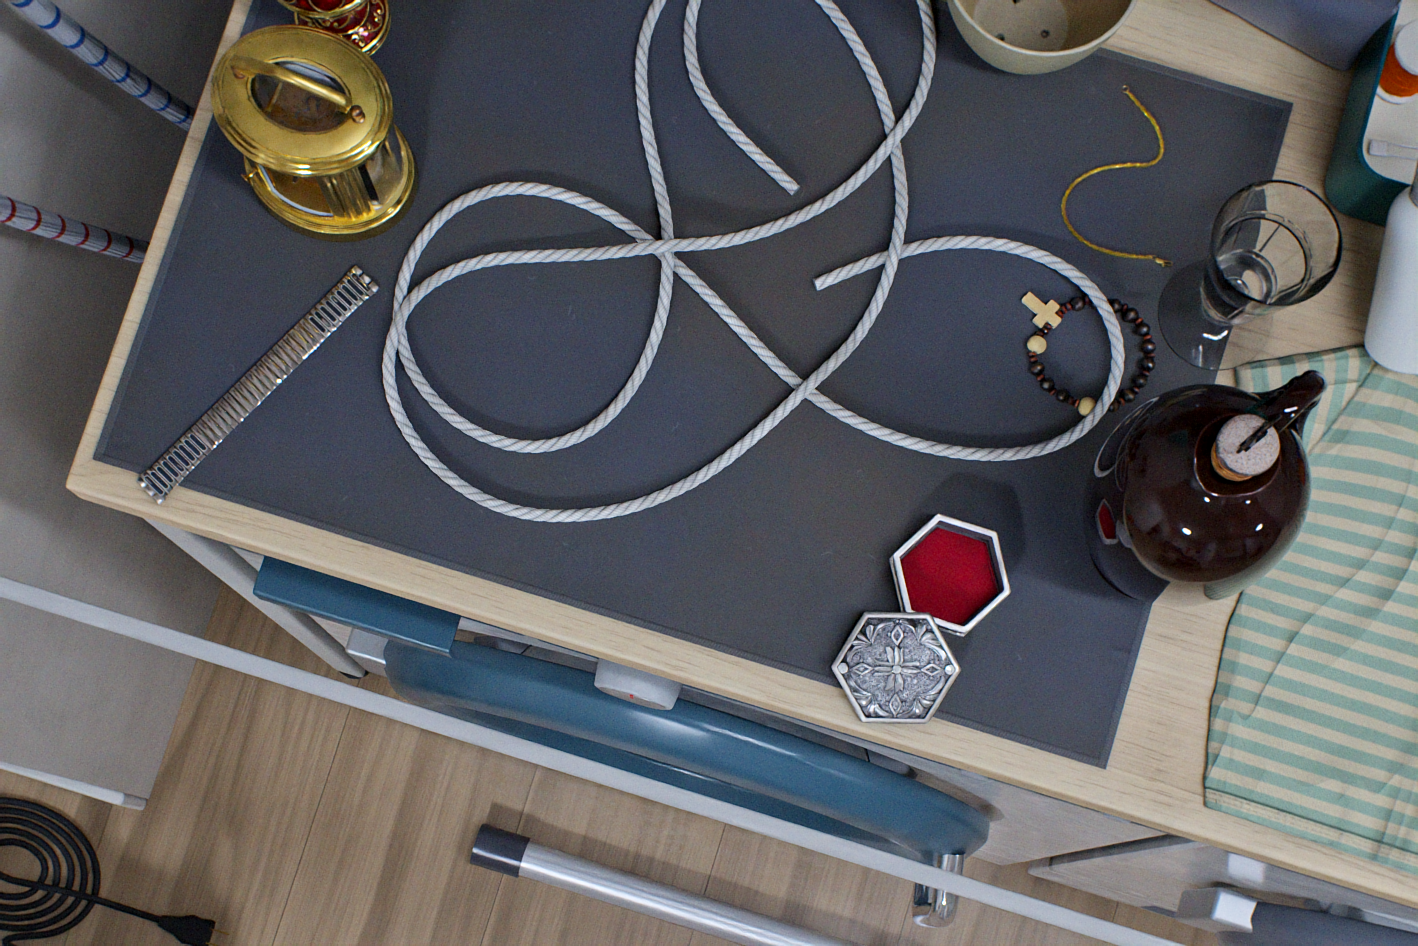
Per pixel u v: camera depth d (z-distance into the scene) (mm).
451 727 408
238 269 1163
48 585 1581
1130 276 1161
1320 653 1130
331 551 1145
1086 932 407
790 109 1174
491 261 1157
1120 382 1153
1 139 1262
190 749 2054
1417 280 1088
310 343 1155
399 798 2047
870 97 1174
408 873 2038
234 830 2044
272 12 1182
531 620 1140
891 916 2031
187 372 1156
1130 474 987
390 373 1147
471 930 2031
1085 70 1176
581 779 2049
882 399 1152
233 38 1183
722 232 1165
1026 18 1176
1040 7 1177
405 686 1520
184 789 2049
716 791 1751
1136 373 1154
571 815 2044
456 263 1158
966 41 1139
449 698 1472
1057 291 1160
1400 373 1152
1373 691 1128
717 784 1747
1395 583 1136
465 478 1148
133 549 1761
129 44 1416
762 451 1149
